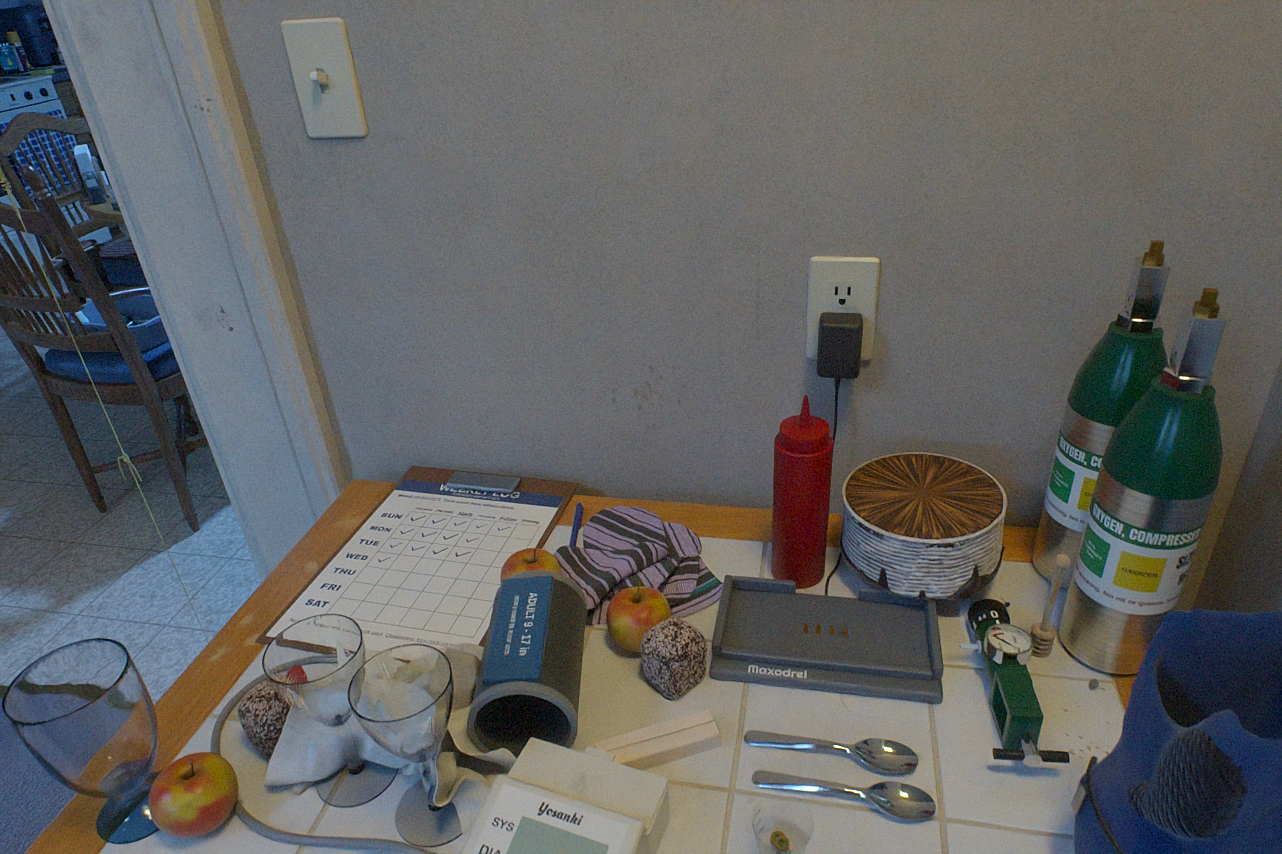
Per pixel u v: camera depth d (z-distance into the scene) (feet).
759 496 3.319
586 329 3.095
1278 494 2.616
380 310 3.235
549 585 2.420
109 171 3.110
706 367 3.075
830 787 2.092
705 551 2.971
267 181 3.050
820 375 2.862
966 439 3.010
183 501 7.294
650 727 2.258
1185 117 2.359
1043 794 2.074
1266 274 2.525
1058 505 2.588
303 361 3.368
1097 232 2.563
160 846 2.092
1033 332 2.762
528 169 2.829
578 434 3.344
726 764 2.207
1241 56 2.258
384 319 3.252
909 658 2.433
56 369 6.999
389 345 3.310
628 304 3.009
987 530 2.465
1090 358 2.401
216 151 2.921
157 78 2.875
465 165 2.866
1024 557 2.841
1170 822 1.494
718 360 3.050
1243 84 2.289
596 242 2.913
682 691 2.395
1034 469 3.016
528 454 3.446
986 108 2.452
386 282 3.166
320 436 3.521
